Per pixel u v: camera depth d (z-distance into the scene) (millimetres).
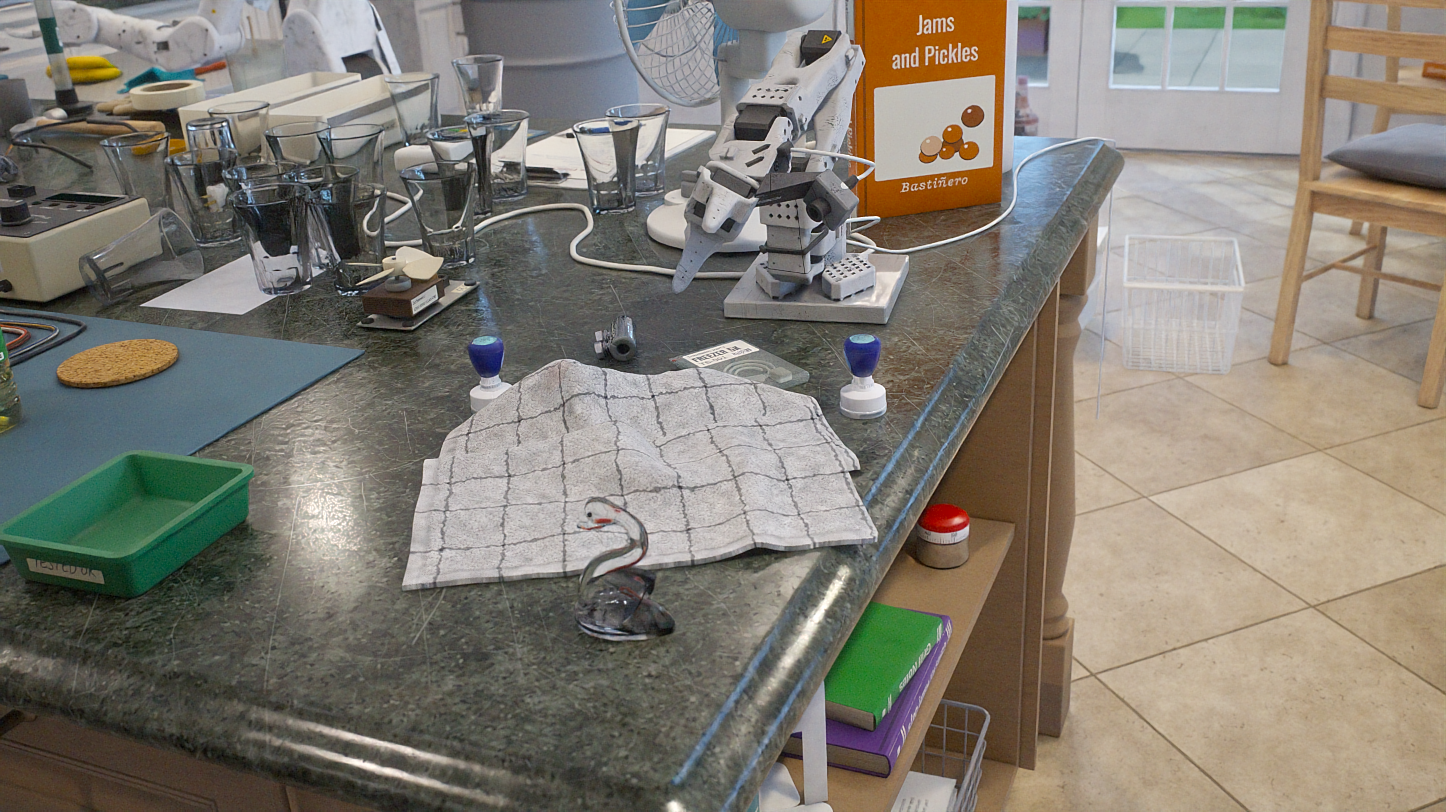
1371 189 3051
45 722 840
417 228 1547
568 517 864
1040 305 1281
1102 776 1970
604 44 4723
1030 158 1684
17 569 845
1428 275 3828
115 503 921
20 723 838
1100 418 3084
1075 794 1938
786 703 720
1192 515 2654
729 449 920
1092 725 2079
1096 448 2946
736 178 1027
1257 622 2308
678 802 640
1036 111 5380
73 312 1337
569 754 664
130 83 3273
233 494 888
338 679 733
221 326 1274
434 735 685
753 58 1370
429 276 1222
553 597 798
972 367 1109
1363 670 2168
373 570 839
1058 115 5351
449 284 1334
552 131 1985
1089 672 2206
